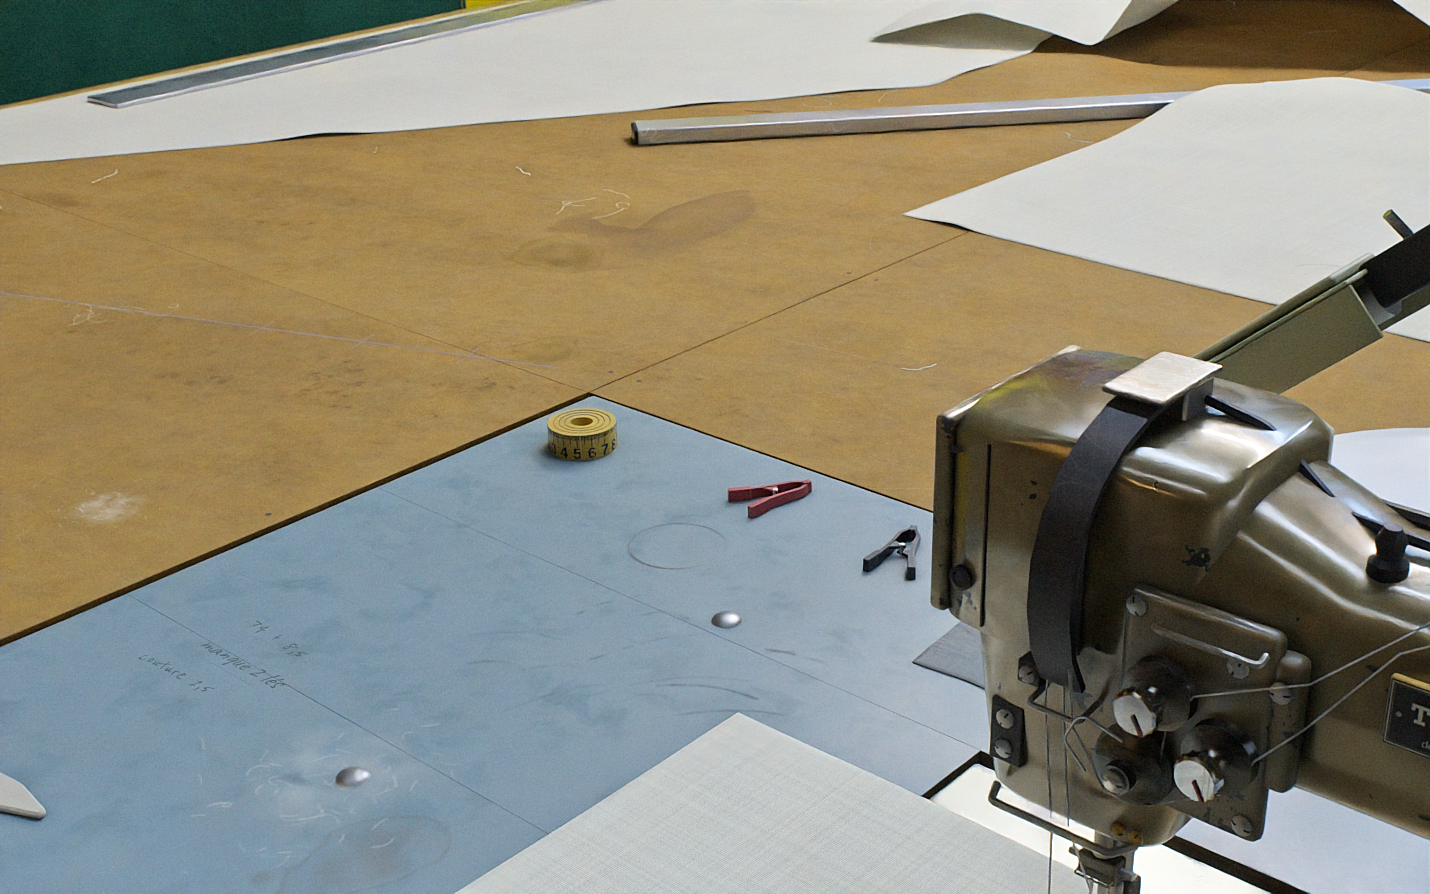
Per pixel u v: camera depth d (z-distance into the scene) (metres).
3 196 1.895
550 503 1.204
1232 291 1.548
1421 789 0.610
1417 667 0.600
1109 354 0.740
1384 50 2.383
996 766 0.745
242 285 1.620
